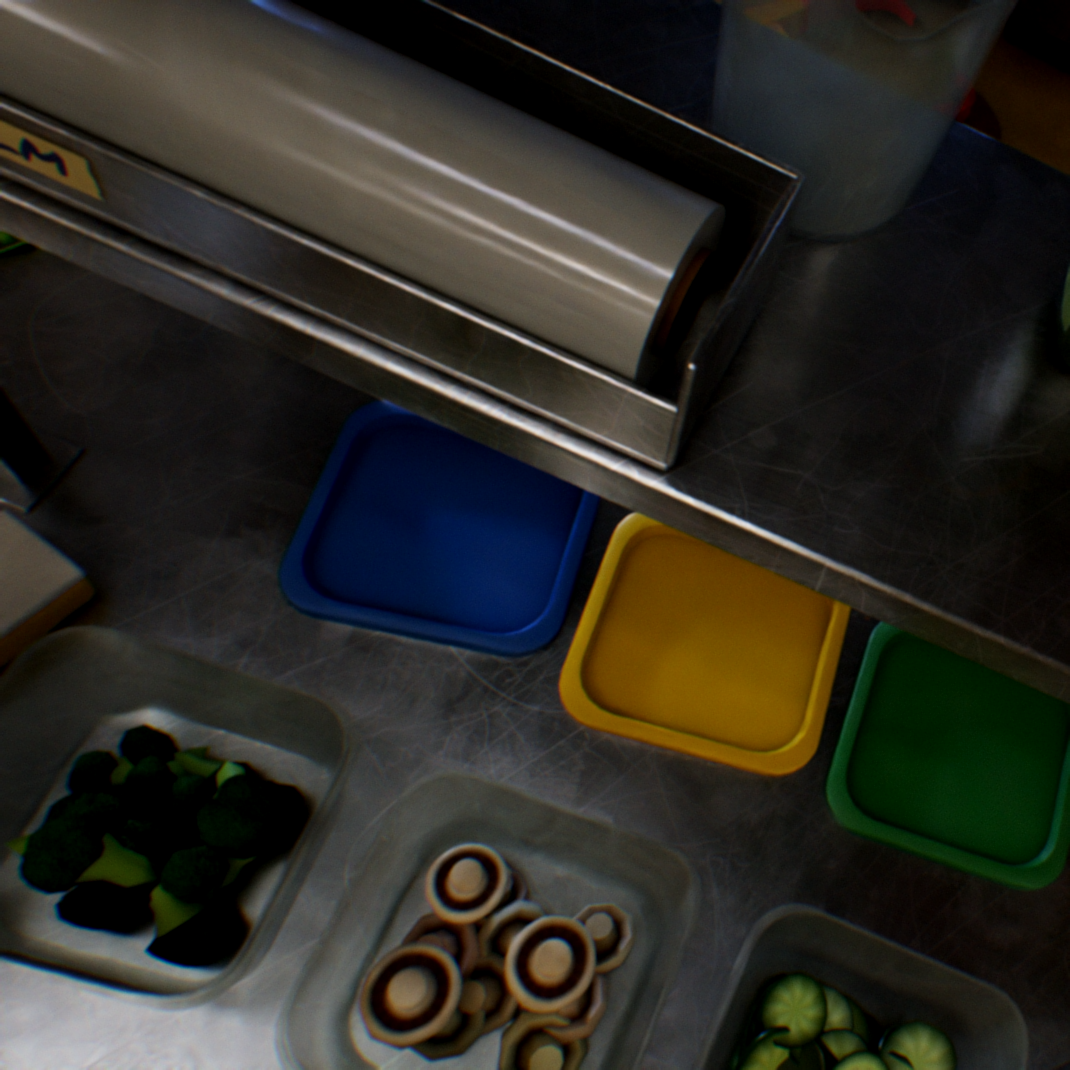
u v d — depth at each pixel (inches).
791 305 19.73
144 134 15.10
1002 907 30.57
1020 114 98.61
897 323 20.24
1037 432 20.04
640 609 31.33
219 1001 24.59
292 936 25.53
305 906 25.86
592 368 15.81
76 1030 23.65
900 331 20.18
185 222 15.91
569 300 15.42
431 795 27.70
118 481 28.93
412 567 30.02
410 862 26.90
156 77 14.77
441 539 30.60
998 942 30.11
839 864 29.82
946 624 17.99
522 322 17.65
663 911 28.04
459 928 25.70
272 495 29.90
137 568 28.11
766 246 16.31
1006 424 19.92
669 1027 26.90
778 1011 26.04
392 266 15.67
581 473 17.73
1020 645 17.97
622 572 31.67
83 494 28.53
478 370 16.67
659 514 18.02
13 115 15.11
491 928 25.62
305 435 30.91
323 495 29.88
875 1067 25.88
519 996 24.19
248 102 14.85
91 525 28.25
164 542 28.58
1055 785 32.55
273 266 16.12
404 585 29.74
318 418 31.23
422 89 17.29
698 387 15.94
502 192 15.93
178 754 25.66
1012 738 32.84
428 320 15.99
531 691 29.54
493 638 29.47
